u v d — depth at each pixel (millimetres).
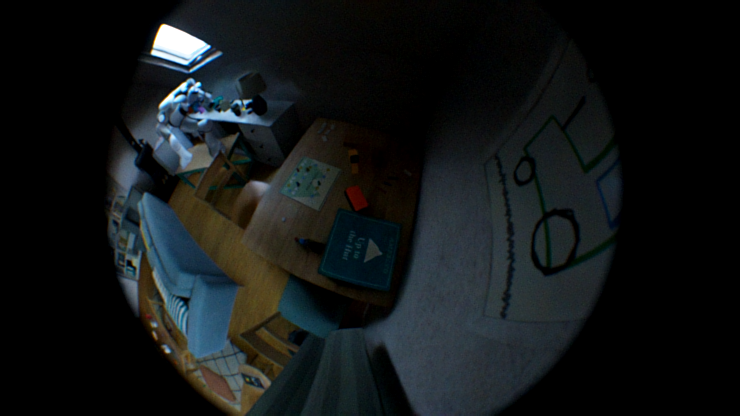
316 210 699
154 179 974
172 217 858
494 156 245
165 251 391
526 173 150
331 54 765
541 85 91
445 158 561
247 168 1638
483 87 311
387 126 1183
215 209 740
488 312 132
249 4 230
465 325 150
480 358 86
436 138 743
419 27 409
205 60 644
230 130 1304
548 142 103
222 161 766
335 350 294
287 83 1025
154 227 420
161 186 1226
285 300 699
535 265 93
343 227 623
